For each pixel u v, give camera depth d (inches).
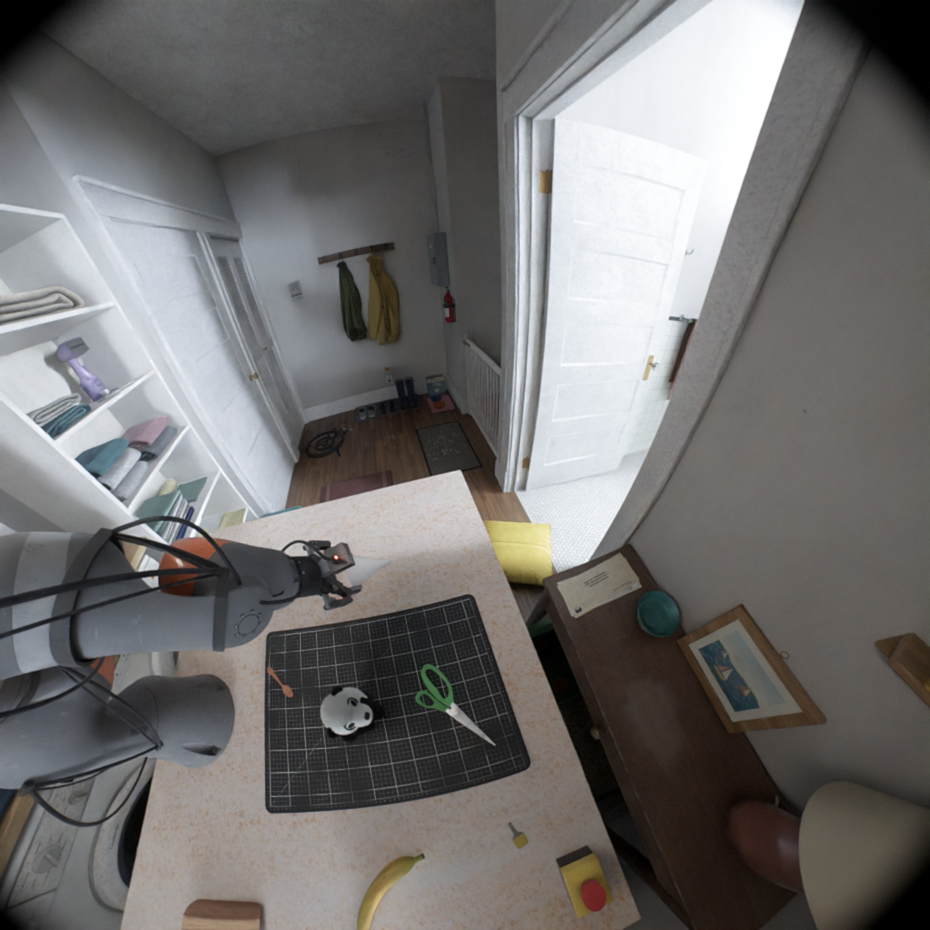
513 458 69.42
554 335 46.56
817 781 7.85
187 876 8.66
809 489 10.03
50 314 16.88
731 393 14.27
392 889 9.69
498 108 23.21
